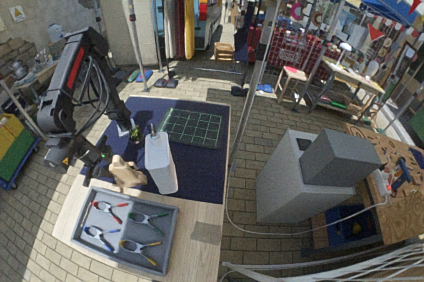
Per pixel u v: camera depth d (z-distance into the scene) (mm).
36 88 1595
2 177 762
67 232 364
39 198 965
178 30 1528
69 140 276
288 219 981
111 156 414
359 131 731
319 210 793
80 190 464
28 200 917
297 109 2045
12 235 665
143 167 553
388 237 351
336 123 1967
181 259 381
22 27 971
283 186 777
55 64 1483
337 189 606
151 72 2305
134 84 2142
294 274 853
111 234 383
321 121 1944
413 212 280
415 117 1797
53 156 233
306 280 274
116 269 798
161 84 2063
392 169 569
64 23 1688
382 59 3326
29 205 892
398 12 953
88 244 348
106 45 361
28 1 867
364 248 908
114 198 454
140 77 2136
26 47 1165
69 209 413
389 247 859
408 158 642
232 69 2614
